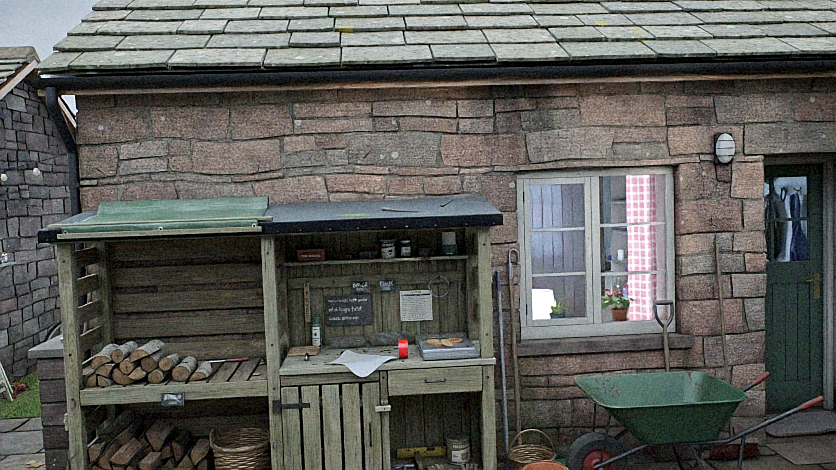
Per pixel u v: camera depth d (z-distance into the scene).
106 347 4.099
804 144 4.734
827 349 5.499
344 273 4.526
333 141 4.507
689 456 4.622
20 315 7.407
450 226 3.903
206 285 4.499
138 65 4.212
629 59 4.493
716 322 4.760
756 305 4.774
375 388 3.976
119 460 3.954
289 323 4.518
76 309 3.886
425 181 4.566
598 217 4.741
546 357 4.690
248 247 4.472
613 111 4.637
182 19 4.936
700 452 4.416
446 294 4.528
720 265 4.740
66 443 4.773
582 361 4.707
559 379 4.706
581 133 4.622
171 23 4.885
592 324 4.781
